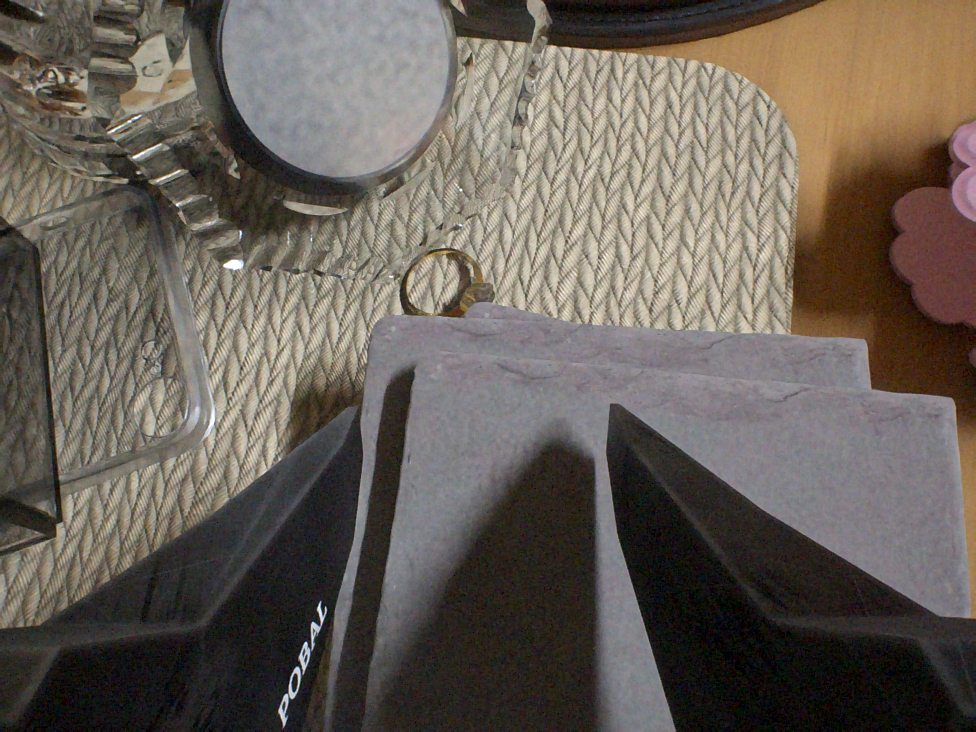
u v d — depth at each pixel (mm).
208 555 83
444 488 131
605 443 133
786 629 68
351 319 179
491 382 137
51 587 164
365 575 135
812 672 64
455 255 182
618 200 183
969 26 196
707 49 200
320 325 179
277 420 172
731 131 187
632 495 109
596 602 125
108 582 78
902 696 52
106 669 56
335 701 129
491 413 135
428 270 181
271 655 88
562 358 146
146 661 62
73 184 197
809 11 201
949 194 148
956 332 171
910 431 131
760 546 83
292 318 180
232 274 185
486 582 126
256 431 172
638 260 178
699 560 87
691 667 92
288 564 92
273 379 176
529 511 130
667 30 195
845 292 176
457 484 132
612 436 122
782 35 199
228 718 78
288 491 97
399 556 128
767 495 129
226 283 184
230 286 184
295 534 93
